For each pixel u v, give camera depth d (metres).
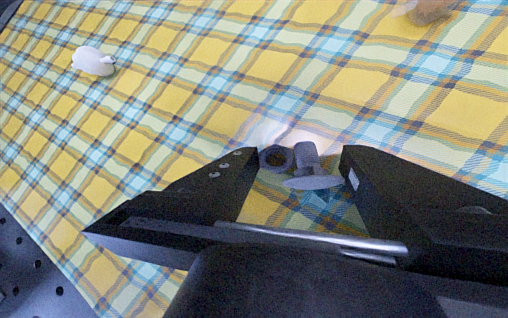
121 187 0.175
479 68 0.113
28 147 0.230
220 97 0.162
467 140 0.108
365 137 0.123
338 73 0.137
